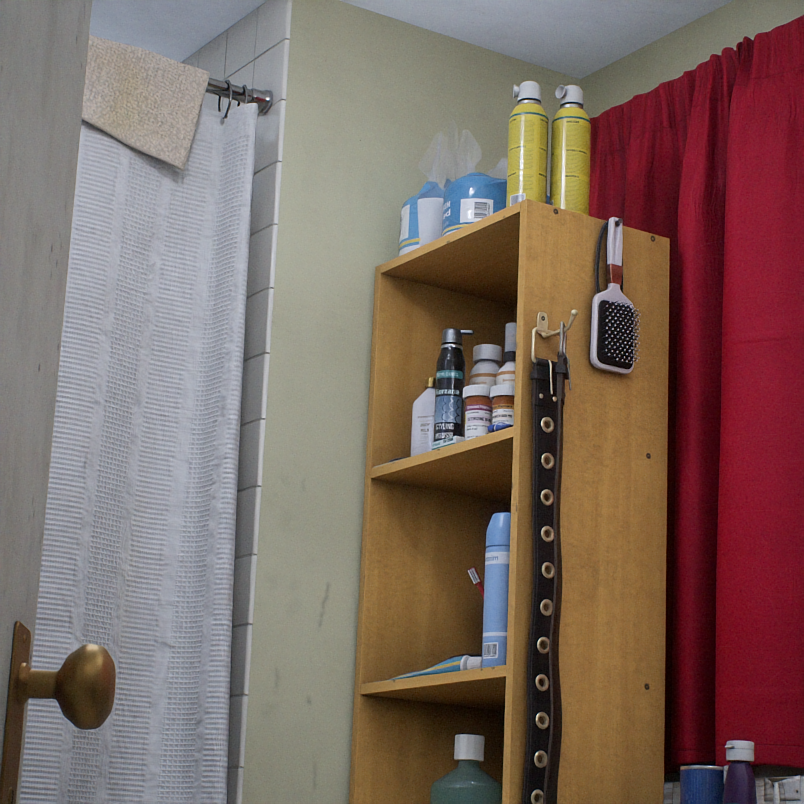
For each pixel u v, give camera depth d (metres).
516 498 2.807
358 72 3.338
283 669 3.044
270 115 3.267
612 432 2.924
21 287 1.240
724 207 3.091
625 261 3.002
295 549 3.096
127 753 2.947
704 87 3.168
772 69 3.032
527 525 2.805
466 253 3.124
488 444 2.895
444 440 2.993
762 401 2.888
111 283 3.055
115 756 2.933
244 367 3.187
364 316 3.251
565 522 2.844
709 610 2.931
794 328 2.896
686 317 3.049
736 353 2.933
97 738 2.912
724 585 2.851
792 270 2.920
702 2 3.293
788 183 2.959
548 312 2.900
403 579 3.153
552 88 3.572
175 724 2.979
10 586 1.256
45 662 2.862
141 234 3.114
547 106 3.558
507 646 2.763
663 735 2.870
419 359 3.251
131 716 2.963
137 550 3.025
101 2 3.393
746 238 2.973
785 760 2.739
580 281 2.945
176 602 3.033
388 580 3.137
